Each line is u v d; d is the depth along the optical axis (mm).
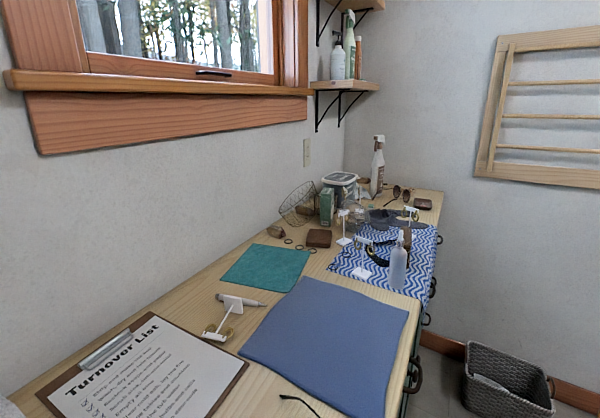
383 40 1532
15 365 500
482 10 1286
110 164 594
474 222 1516
